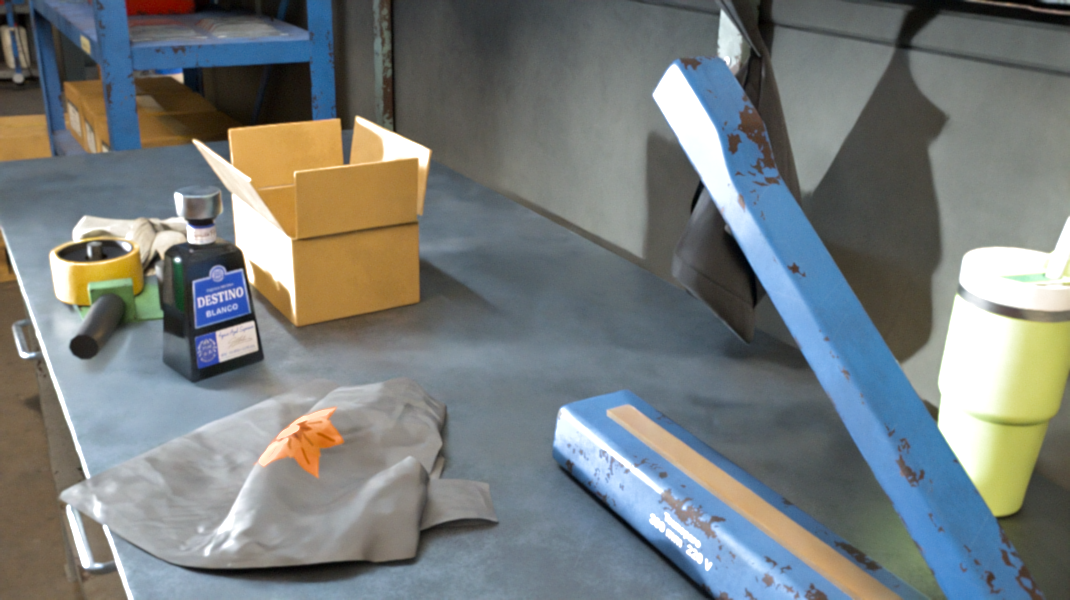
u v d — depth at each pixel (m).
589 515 0.783
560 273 1.279
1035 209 0.858
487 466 0.845
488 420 0.918
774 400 0.973
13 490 2.207
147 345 1.043
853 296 0.606
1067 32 0.805
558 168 1.502
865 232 1.020
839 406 0.583
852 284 1.047
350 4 2.094
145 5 2.358
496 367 1.021
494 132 1.653
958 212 0.923
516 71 1.560
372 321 1.119
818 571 0.634
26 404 2.567
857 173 1.017
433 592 0.691
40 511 2.137
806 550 0.648
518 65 1.552
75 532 0.930
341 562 0.719
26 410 2.538
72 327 1.079
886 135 0.978
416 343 1.069
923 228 0.959
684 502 0.707
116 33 1.887
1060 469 0.878
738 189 0.628
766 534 0.672
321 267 1.089
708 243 0.979
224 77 3.047
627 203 1.366
